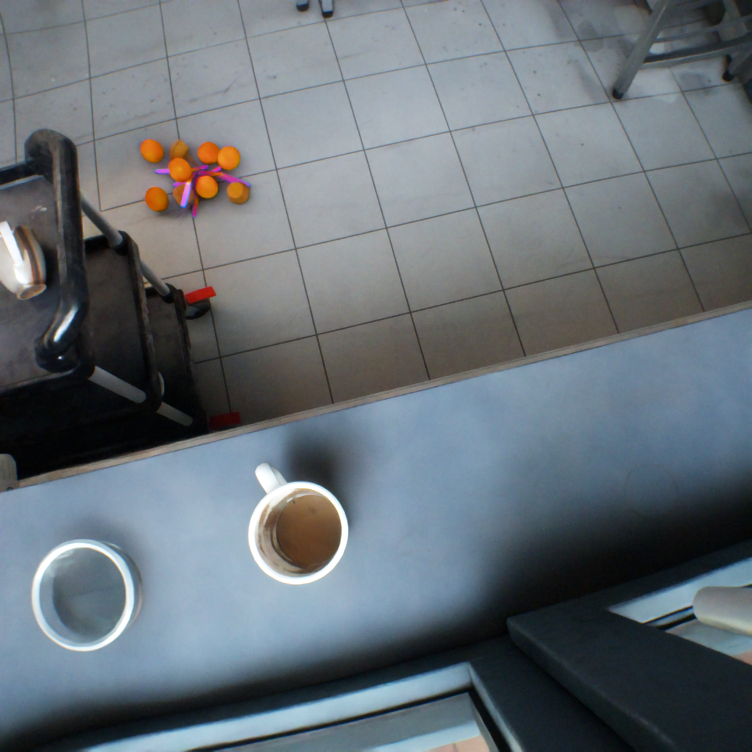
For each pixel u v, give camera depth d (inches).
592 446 22.11
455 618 20.58
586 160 73.47
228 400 65.93
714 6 78.64
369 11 80.13
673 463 21.90
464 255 70.20
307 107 75.81
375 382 66.24
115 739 17.81
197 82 77.17
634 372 22.83
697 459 21.93
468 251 70.33
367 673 19.93
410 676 18.28
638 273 69.41
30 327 36.08
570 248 70.30
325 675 20.13
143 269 54.05
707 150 74.00
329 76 77.08
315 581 20.95
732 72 75.26
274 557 19.04
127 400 46.80
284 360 67.01
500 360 66.78
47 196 38.52
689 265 69.65
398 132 74.68
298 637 20.47
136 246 50.31
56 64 78.70
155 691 19.97
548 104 75.72
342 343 67.48
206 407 65.67
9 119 76.37
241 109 75.86
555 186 72.50
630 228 70.96
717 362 22.91
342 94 76.29
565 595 20.74
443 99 75.96
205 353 67.31
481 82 76.66
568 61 77.68
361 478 21.87
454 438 22.23
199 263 70.22
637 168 73.17
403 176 73.03
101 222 45.26
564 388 22.69
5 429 46.25
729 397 22.53
